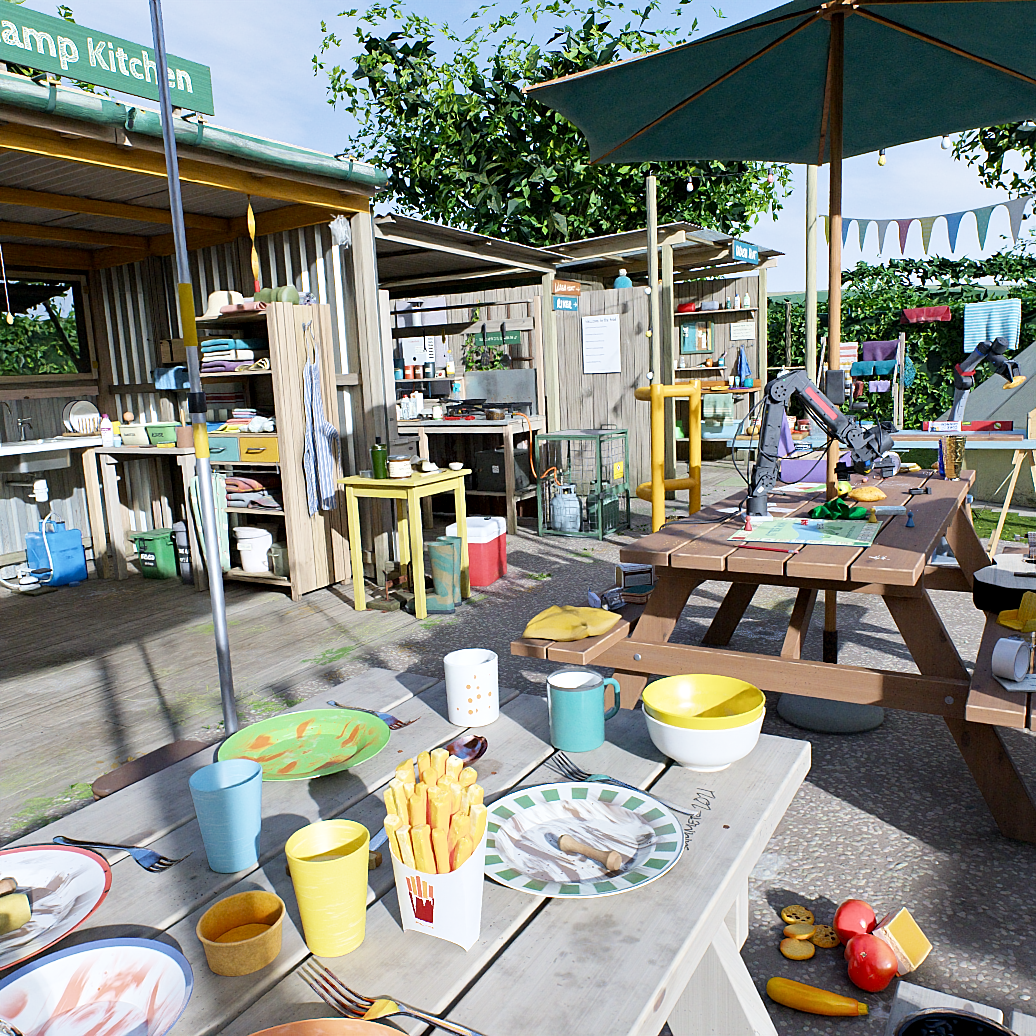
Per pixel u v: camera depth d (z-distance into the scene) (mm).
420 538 4406
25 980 707
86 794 2714
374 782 1082
